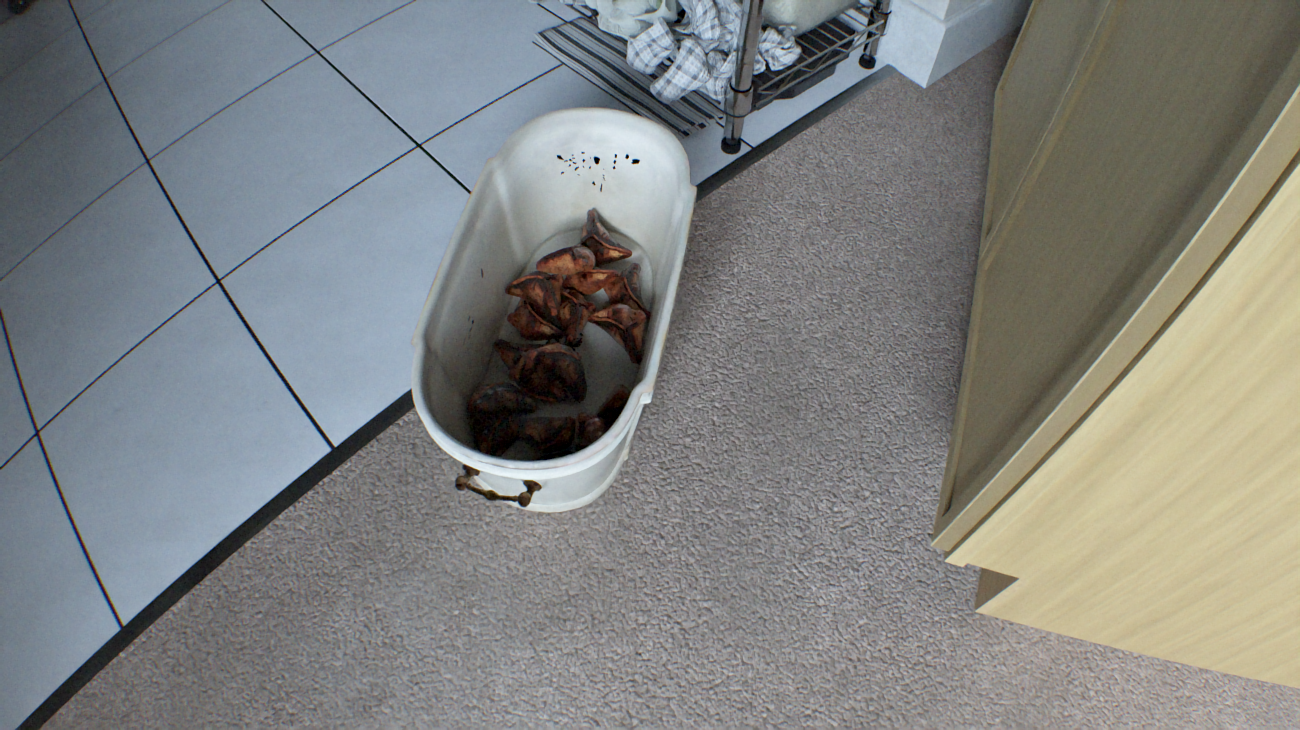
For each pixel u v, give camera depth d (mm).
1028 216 732
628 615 787
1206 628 702
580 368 872
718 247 1027
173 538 762
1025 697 771
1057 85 729
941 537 695
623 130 893
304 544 783
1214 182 337
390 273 965
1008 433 608
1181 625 711
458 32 1216
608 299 951
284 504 800
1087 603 726
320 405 866
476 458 663
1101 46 591
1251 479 485
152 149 1050
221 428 836
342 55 1175
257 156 1051
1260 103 306
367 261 971
